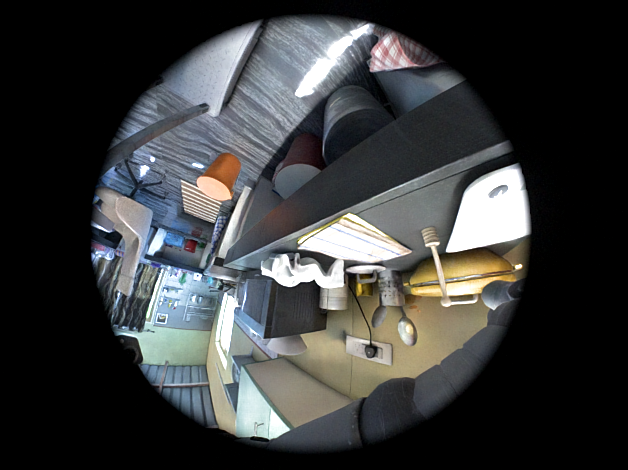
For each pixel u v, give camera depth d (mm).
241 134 754
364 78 454
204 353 2652
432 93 147
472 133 66
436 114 93
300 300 527
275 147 848
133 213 814
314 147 662
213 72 349
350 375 479
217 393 1497
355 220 163
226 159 846
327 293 517
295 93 546
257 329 426
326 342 640
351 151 179
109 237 1820
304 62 418
